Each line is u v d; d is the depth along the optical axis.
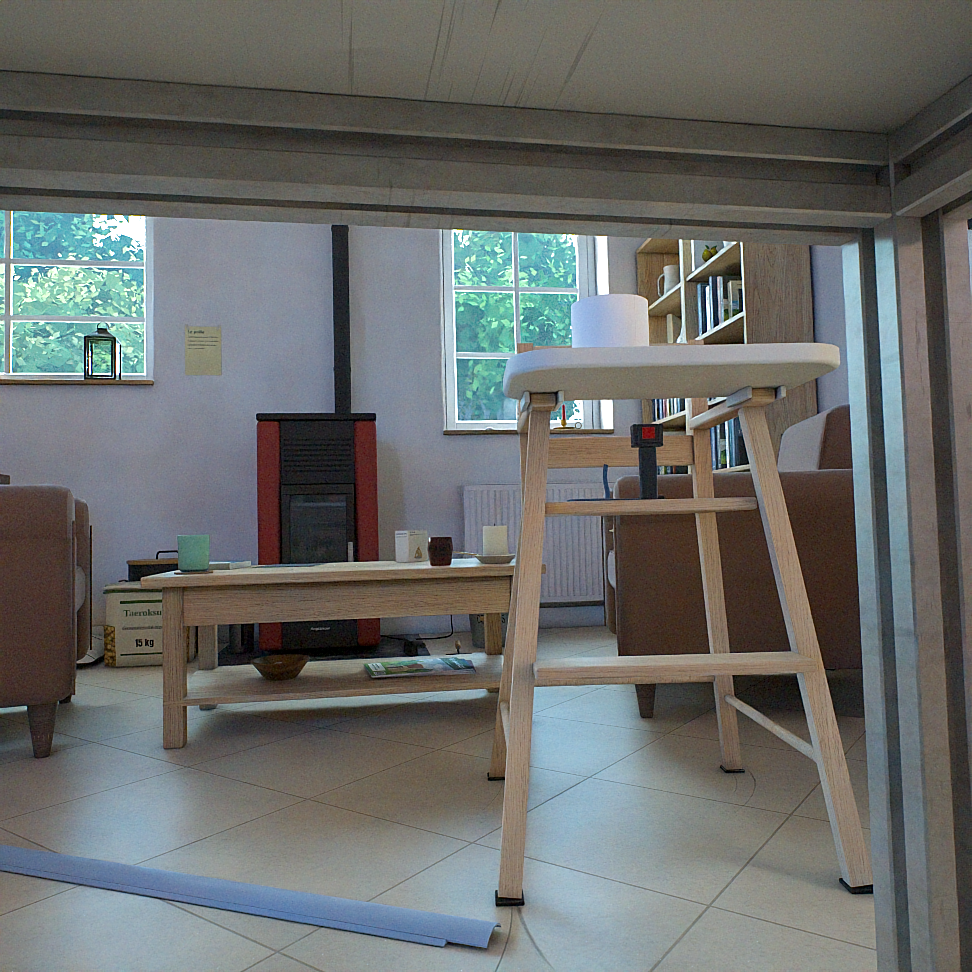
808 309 3.087
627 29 0.345
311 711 2.288
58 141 0.364
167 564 3.413
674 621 2.048
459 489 4.024
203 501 3.825
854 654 1.998
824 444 2.207
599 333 1.095
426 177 0.395
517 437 4.086
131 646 3.161
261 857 1.262
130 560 3.495
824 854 1.219
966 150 0.389
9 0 0.316
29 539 1.829
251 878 1.186
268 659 2.236
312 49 0.353
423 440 4.009
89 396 3.769
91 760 1.840
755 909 1.052
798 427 2.480
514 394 1.228
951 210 0.438
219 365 3.870
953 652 0.442
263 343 3.910
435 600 2.051
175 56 0.356
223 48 0.351
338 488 3.327
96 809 1.506
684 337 3.616
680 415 3.707
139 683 2.798
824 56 0.369
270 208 0.410
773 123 0.430
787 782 1.560
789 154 0.431
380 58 0.362
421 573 2.001
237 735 2.036
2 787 1.655
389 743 1.921
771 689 2.428
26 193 0.389
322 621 3.319
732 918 1.029
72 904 1.116
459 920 1.007
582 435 4.141
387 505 3.963
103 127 0.379
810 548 2.021
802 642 1.175
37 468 3.716
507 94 0.394
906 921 0.452
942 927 0.423
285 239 3.953
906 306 0.439
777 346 1.036
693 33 0.349
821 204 0.433
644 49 0.360
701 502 1.250
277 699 1.968
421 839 1.319
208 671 2.319
